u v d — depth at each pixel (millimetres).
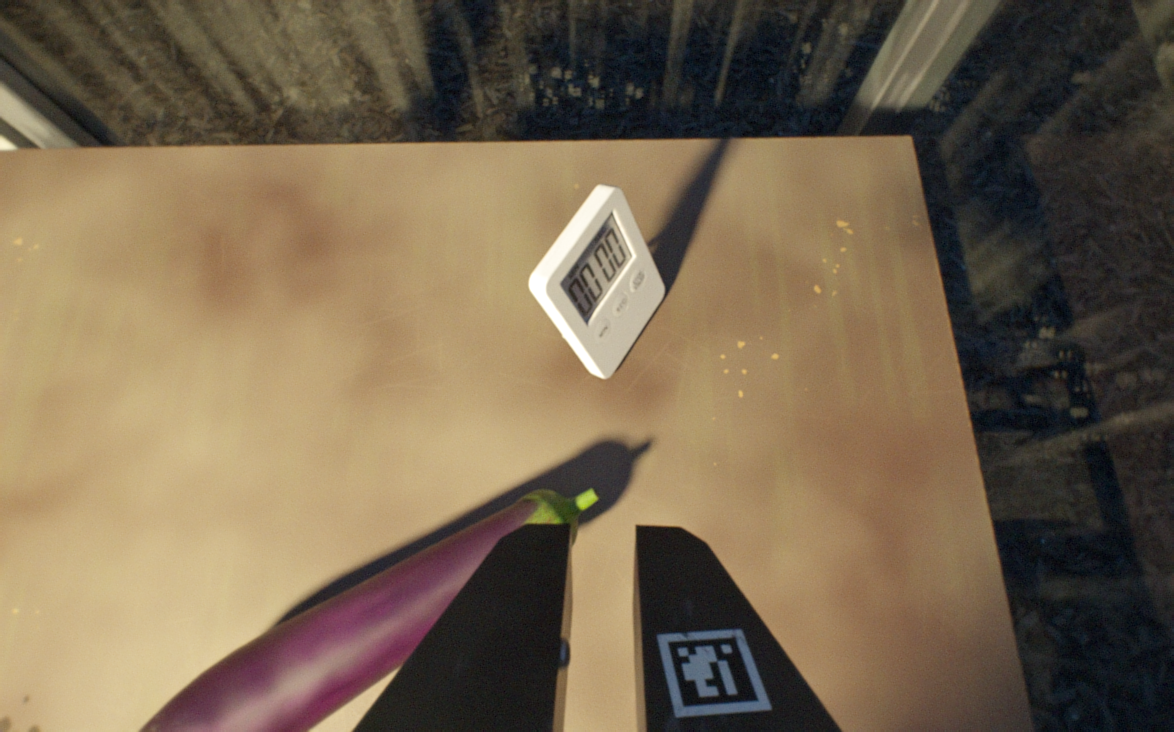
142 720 288
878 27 1441
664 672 101
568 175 380
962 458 321
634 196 375
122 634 300
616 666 293
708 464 322
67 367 345
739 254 361
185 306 356
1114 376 1162
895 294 352
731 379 337
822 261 359
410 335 348
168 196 379
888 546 308
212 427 333
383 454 327
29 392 340
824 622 297
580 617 300
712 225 367
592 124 1366
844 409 331
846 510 314
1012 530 1078
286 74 1420
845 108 1369
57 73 1434
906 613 298
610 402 334
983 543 308
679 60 1414
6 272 364
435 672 101
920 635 295
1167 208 1275
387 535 313
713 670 101
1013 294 1222
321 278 360
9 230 373
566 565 123
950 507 314
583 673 292
